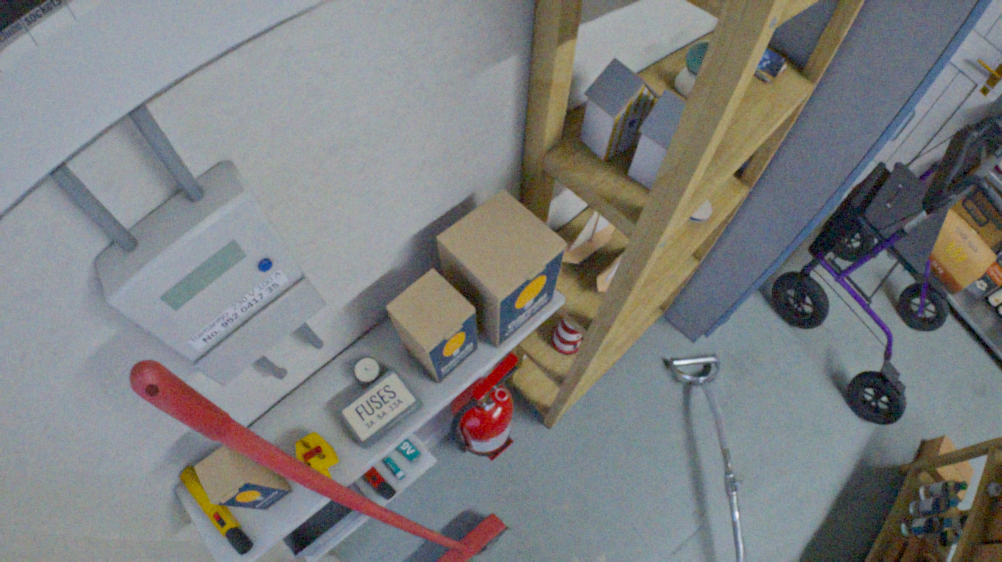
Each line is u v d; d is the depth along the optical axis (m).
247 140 0.306
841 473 1.382
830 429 1.467
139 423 0.395
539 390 1.443
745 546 1.279
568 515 1.345
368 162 0.422
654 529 1.320
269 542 0.489
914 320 1.637
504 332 0.598
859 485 1.355
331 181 0.403
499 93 0.489
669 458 1.433
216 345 0.346
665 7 0.595
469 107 0.471
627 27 0.568
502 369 0.935
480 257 0.519
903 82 0.592
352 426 0.548
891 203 1.229
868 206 1.218
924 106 1.510
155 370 0.246
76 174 0.214
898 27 0.542
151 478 0.465
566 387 1.075
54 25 0.107
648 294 0.845
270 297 0.366
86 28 0.118
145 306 0.266
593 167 0.567
